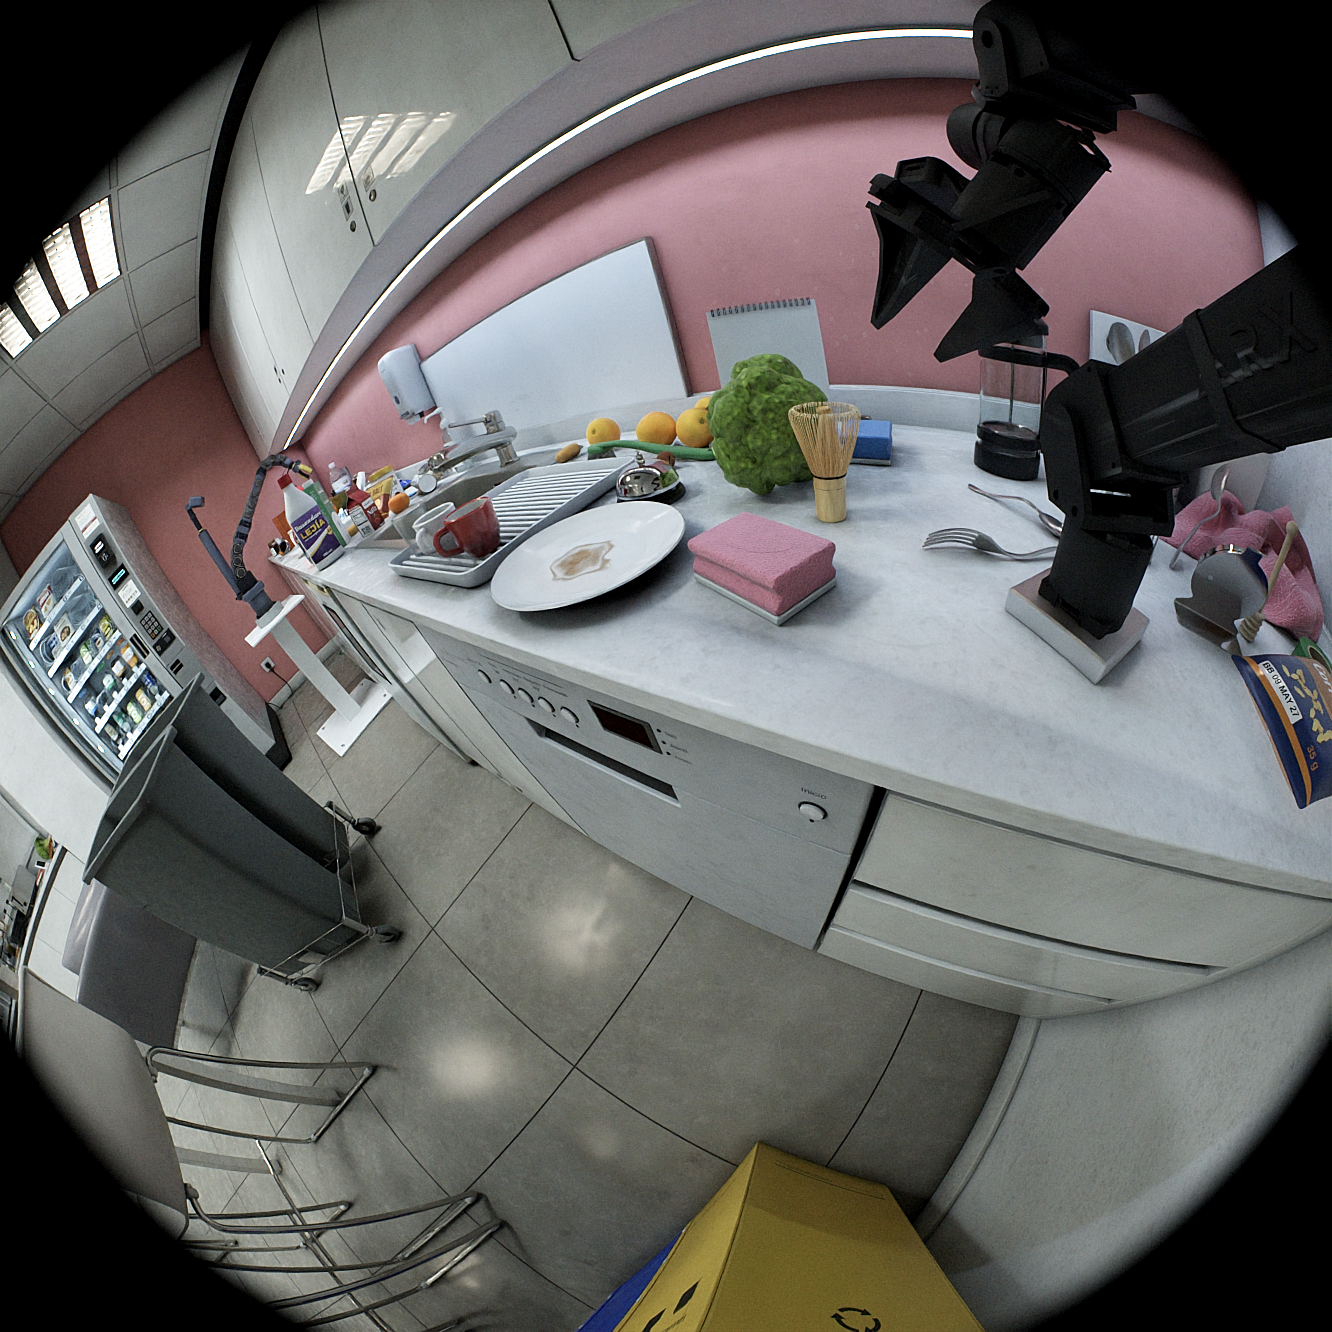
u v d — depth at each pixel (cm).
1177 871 11.3
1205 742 11.0
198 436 128.4
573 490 56.0
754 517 30.6
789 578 24.8
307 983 80.4
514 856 114.1
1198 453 6.7
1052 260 22.0
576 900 100.9
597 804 65.7
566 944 92.2
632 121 26.3
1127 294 17.5
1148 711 14.1
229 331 79.9
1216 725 11.0
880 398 51.8
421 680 85.0
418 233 42.0
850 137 22.5
